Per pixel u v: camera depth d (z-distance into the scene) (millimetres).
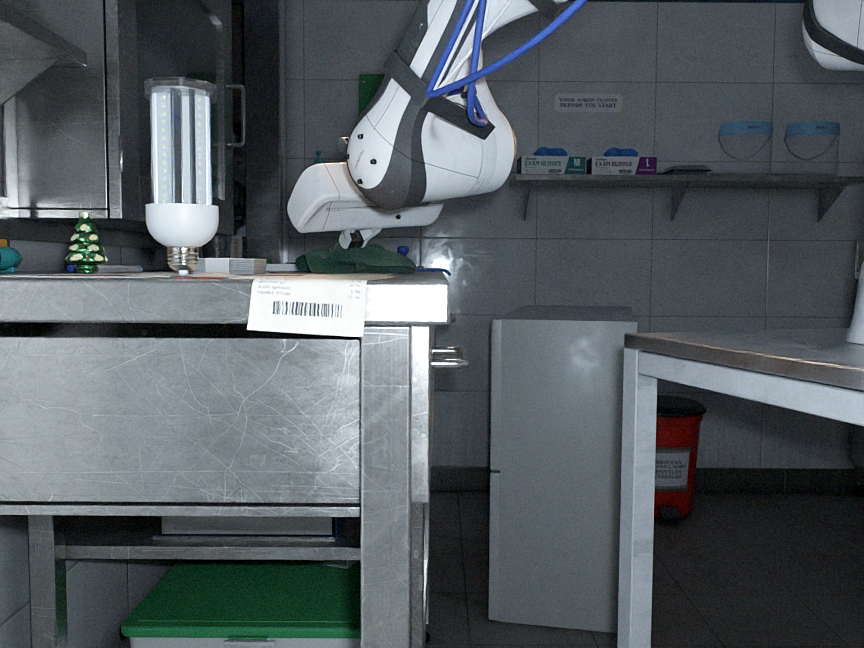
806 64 3090
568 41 3083
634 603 911
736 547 2578
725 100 3099
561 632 1970
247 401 608
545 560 1993
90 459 611
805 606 2131
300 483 613
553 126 3105
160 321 559
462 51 694
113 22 1105
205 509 612
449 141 771
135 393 608
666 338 851
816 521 2848
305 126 3103
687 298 3151
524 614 2013
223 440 610
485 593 2202
